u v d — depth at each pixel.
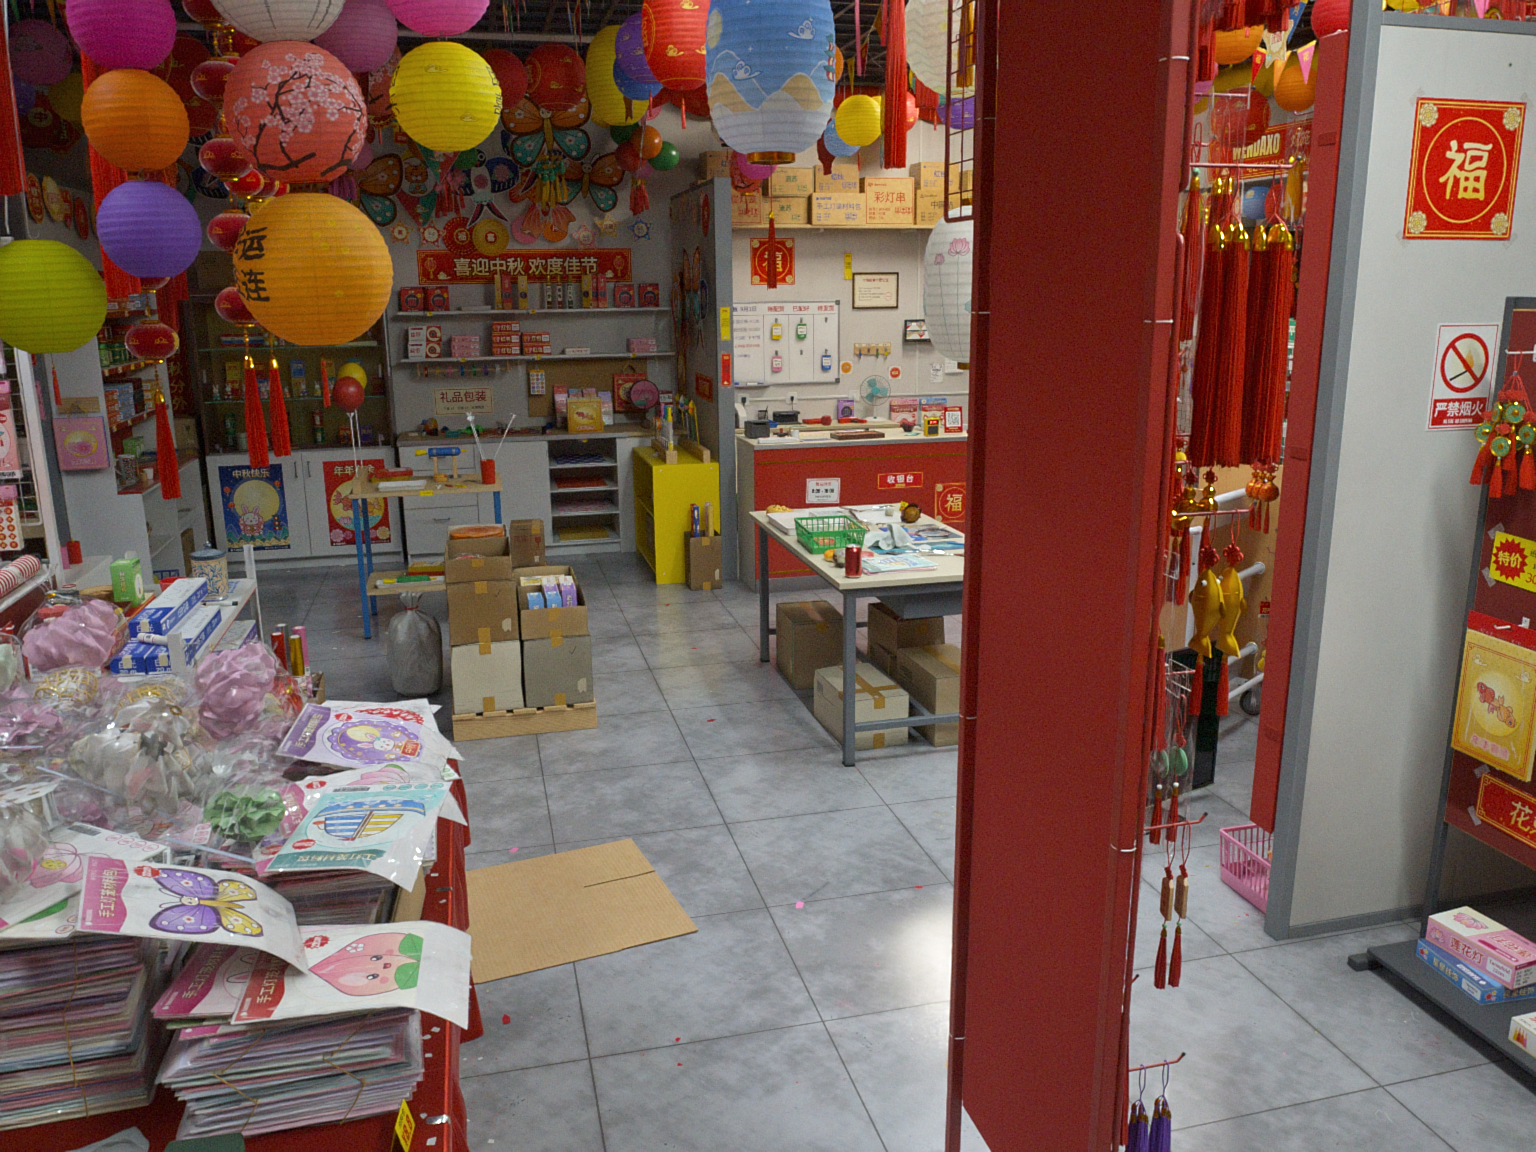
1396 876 3.440
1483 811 3.045
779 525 5.387
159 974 1.788
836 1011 3.088
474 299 8.378
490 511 8.155
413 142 7.369
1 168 3.425
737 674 5.783
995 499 1.953
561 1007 3.116
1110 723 1.636
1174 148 1.382
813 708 5.308
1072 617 1.723
